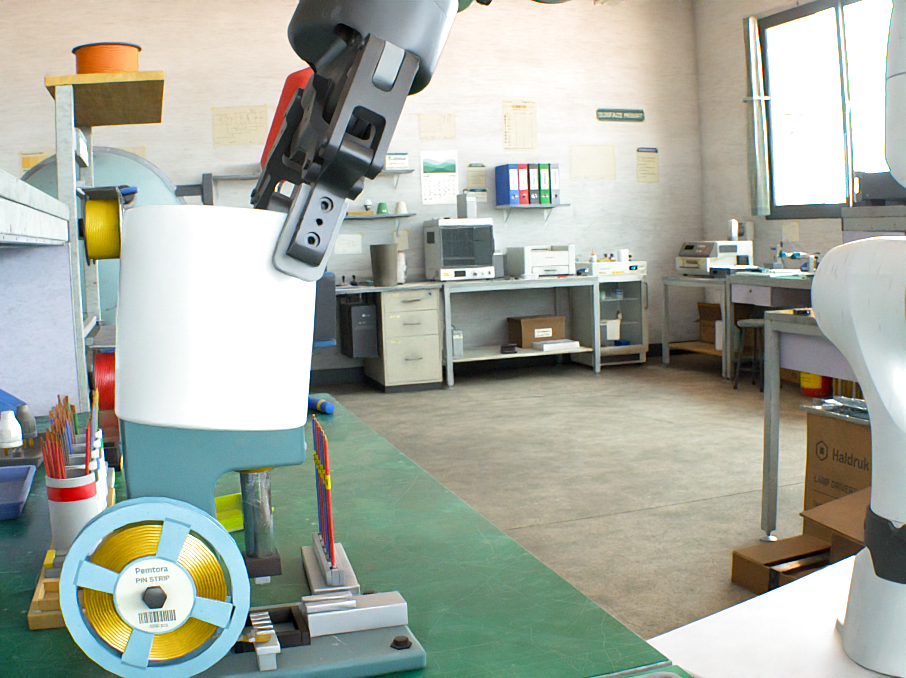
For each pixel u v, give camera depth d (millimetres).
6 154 6535
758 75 7084
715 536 3296
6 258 1712
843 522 2108
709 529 3380
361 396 6725
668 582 2884
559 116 7723
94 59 1831
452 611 767
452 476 4370
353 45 429
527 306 7794
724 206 7849
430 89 7397
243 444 641
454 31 7407
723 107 7710
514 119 7614
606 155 7872
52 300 1744
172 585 589
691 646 883
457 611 767
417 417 5855
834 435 2904
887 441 784
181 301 387
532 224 7741
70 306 1755
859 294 797
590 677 634
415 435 5321
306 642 671
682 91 8027
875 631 792
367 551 930
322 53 456
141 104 2098
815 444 3004
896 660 769
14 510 1053
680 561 3067
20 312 1729
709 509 3628
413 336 6790
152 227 392
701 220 8188
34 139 6585
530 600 783
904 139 757
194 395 388
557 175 7450
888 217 2515
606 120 7844
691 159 8108
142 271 394
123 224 411
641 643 682
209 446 635
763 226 7337
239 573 602
